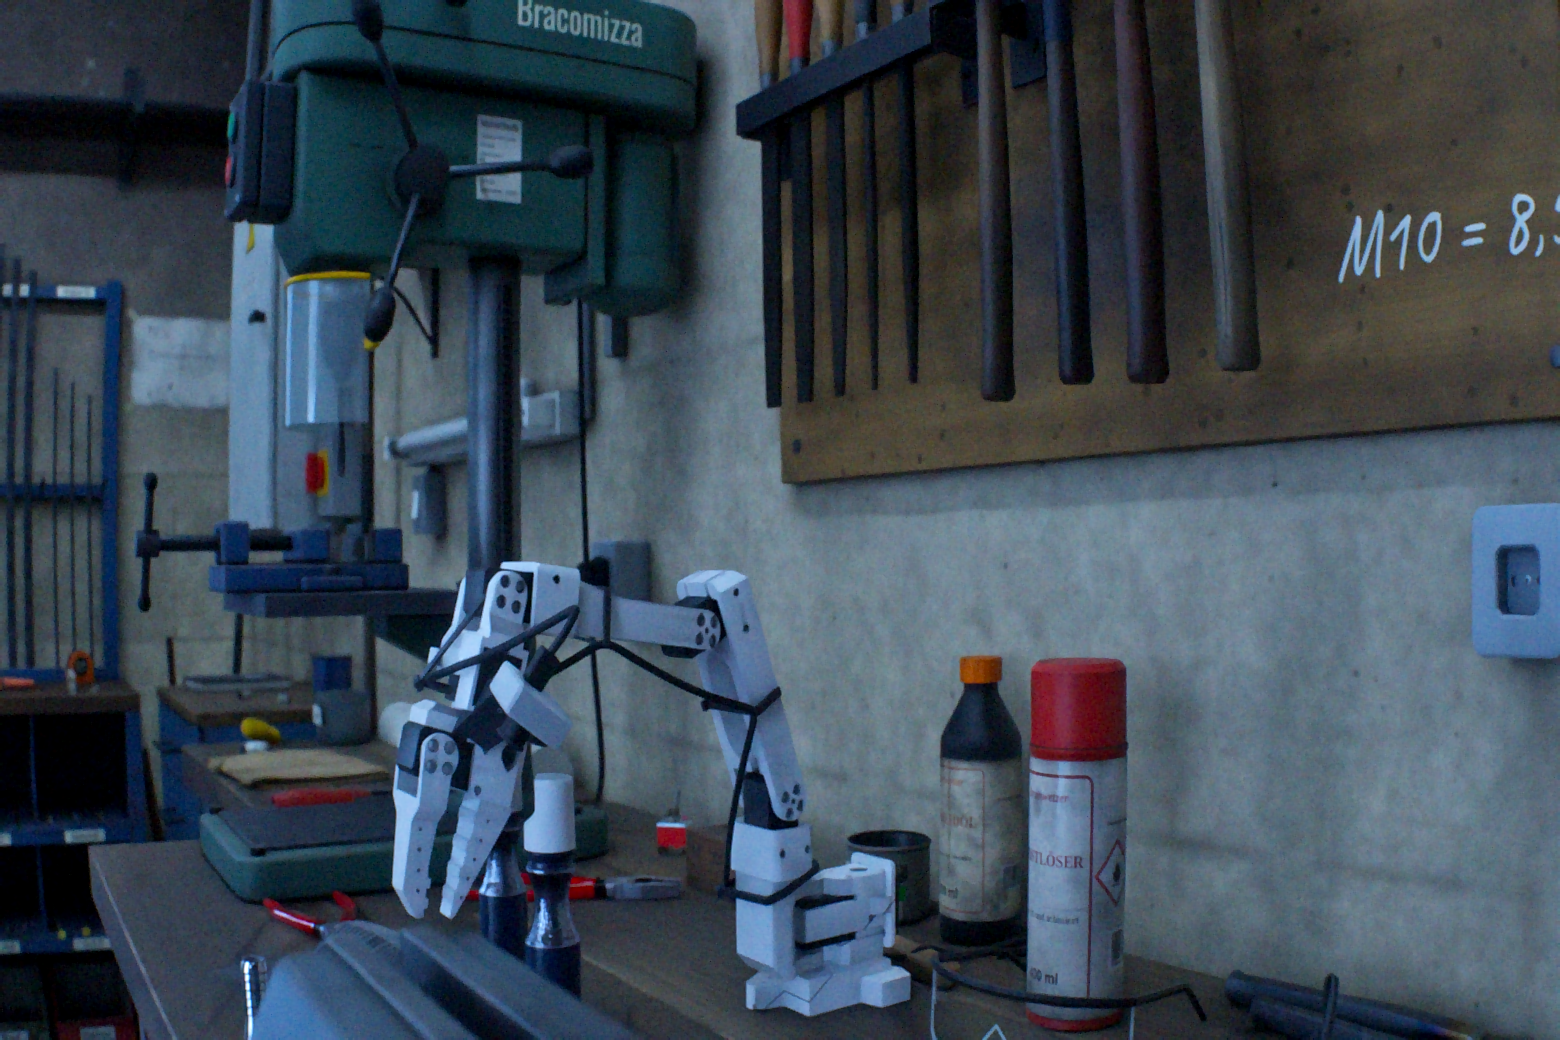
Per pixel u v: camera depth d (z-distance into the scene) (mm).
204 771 1907
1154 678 975
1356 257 800
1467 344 732
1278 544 879
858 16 1155
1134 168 840
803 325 1241
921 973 934
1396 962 784
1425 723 775
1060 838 822
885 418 1220
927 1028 841
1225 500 919
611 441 1715
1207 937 924
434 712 736
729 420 1477
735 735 885
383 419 2531
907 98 1111
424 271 2336
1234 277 783
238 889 1141
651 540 1626
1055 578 1064
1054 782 826
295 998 350
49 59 3253
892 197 1209
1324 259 823
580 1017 333
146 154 3423
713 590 837
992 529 1126
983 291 960
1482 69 710
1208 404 910
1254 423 876
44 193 3257
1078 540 1042
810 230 1235
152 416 3436
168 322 3462
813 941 886
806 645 1355
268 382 2604
